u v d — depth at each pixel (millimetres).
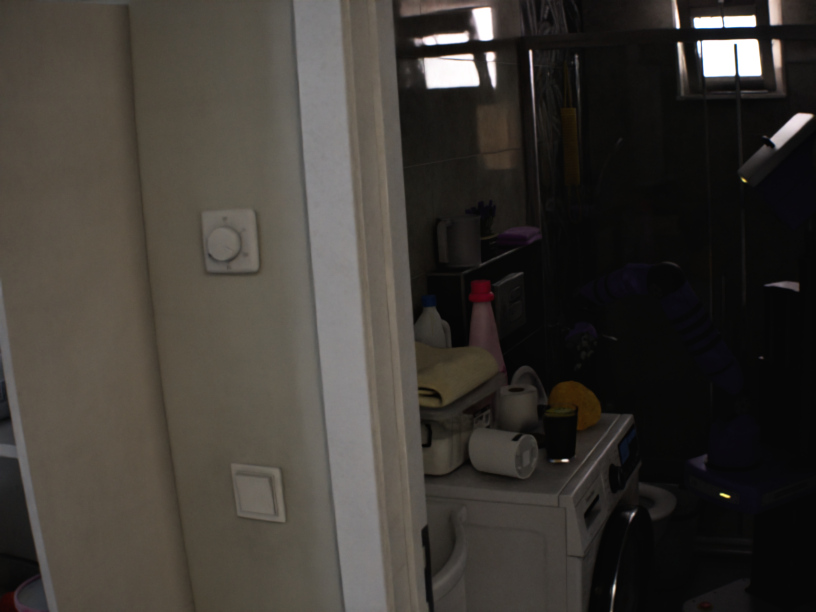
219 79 1329
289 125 1301
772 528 2787
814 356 2496
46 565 1245
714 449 2621
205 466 1474
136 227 1409
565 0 4204
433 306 2701
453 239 2923
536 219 3773
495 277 3121
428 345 2645
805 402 2522
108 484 1360
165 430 1480
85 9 1280
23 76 1184
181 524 1519
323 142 1270
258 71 1303
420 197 2874
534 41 3629
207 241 1369
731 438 2579
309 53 1252
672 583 3486
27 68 1189
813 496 2726
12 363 1190
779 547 2768
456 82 3101
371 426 1330
